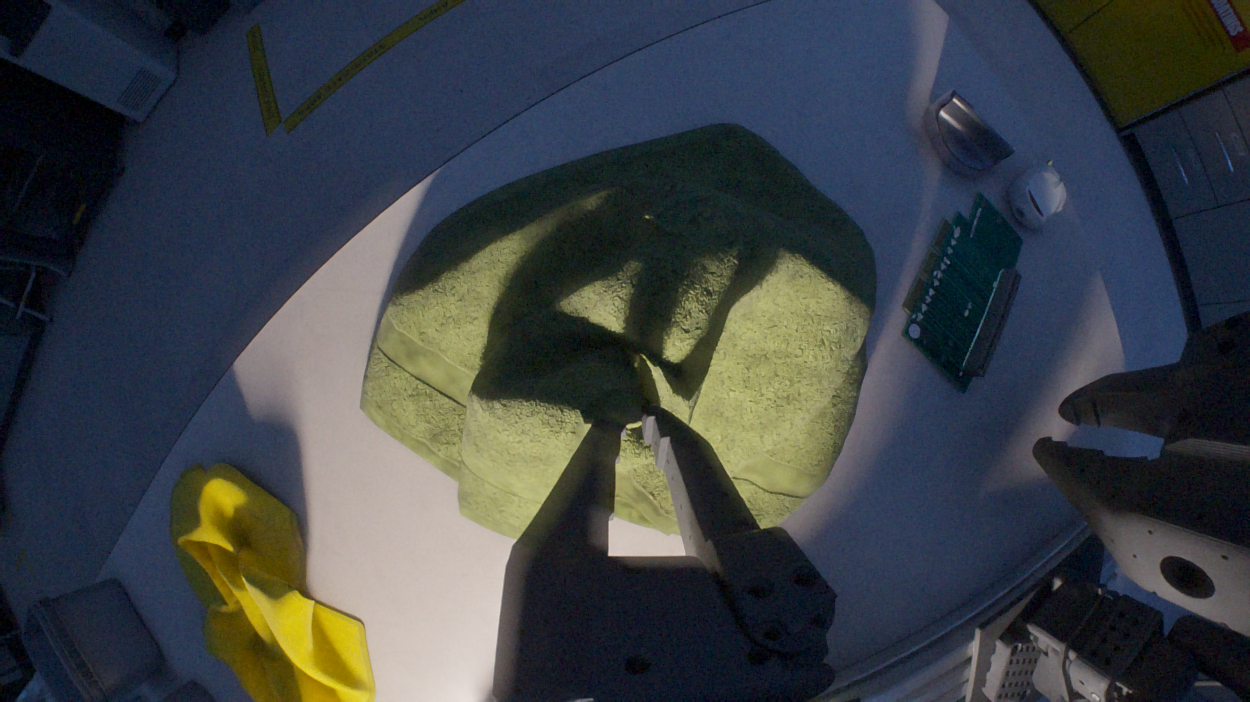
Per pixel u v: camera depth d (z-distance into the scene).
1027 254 0.235
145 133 1.042
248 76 1.040
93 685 0.144
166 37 0.938
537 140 0.235
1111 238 1.040
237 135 1.043
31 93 0.520
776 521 0.222
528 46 1.040
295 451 0.237
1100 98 1.031
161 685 0.242
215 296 1.050
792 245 0.153
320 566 0.238
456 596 0.238
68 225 0.879
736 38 0.234
